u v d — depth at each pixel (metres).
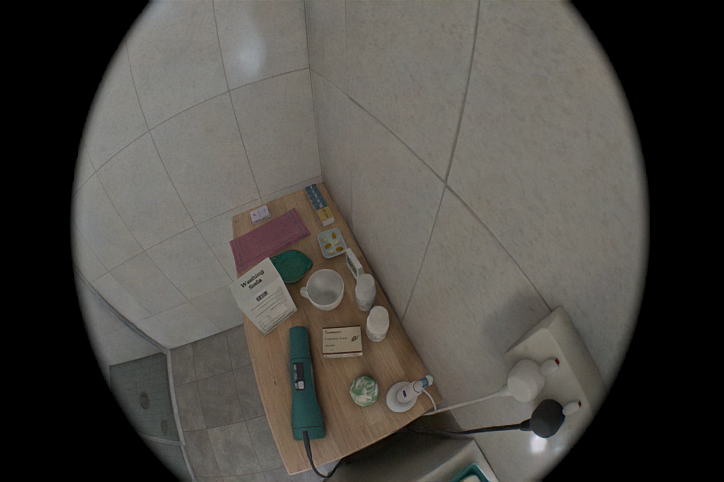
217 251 0.905
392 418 0.416
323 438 0.387
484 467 0.281
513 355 0.175
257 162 0.764
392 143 0.350
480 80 0.167
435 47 0.197
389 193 0.416
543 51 0.100
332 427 0.405
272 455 0.842
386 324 0.478
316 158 0.874
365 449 0.898
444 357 0.390
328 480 0.572
